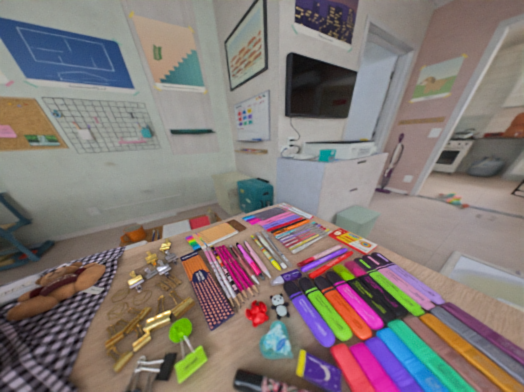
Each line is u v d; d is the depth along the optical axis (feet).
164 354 0.677
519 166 8.039
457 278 3.060
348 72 3.965
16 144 3.661
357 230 3.675
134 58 4.065
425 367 0.589
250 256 1.214
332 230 1.499
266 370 0.619
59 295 0.882
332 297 0.847
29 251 3.883
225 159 6.521
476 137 9.638
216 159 6.322
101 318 0.826
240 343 0.703
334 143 3.497
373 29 4.181
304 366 0.597
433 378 0.561
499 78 8.591
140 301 0.906
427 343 0.659
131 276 1.048
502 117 8.891
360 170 3.794
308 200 3.735
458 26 4.776
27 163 3.879
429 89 5.641
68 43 3.471
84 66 3.711
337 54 3.853
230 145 6.380
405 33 4.797
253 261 1.164
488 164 8.948
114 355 0.680
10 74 3.273
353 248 1.245
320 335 0.690
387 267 1.041
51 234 4.671
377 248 1.244
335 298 0.841
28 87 3.445
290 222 1.629
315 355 0.655
